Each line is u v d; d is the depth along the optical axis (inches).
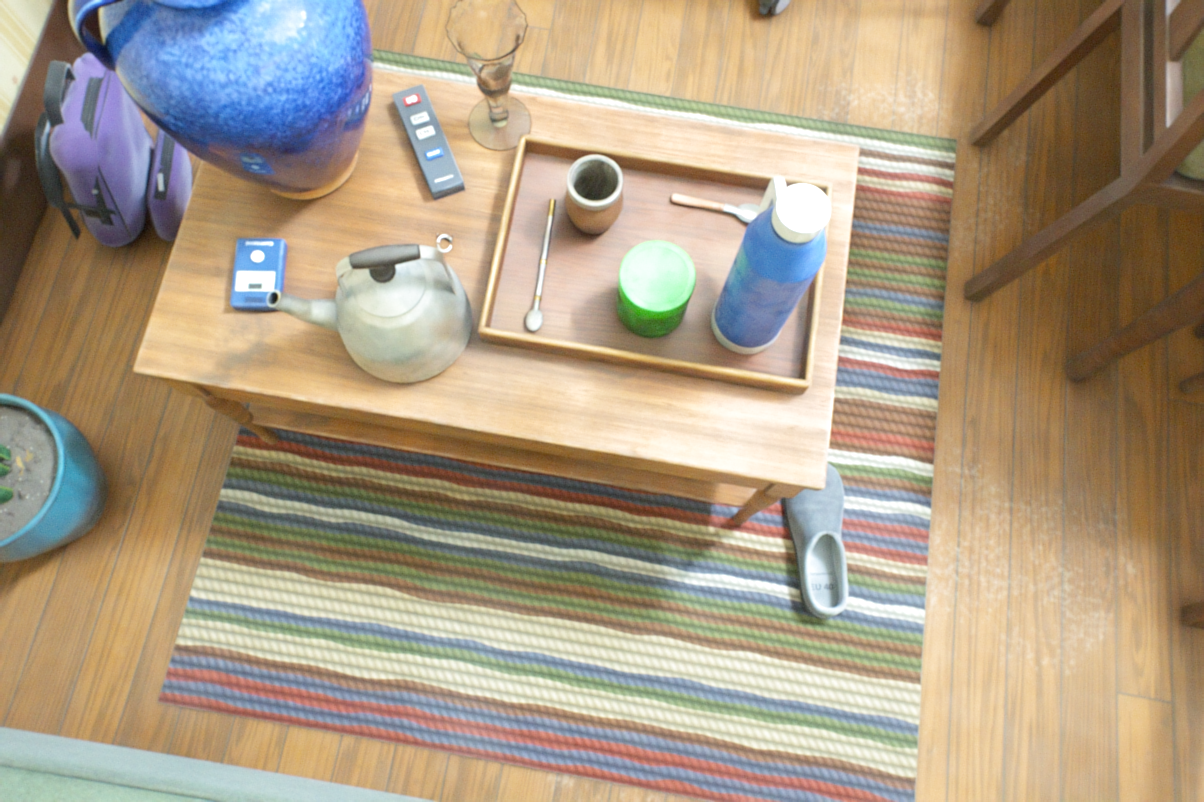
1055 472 63.59
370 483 62.35
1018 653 60.12
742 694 58.88
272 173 42.18
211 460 62.82
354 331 43.04
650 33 73.21
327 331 47.04
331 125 40.51
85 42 36.79
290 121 38.61
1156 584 61.55
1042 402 65.01
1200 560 62.05
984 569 61.61
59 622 59.67
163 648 59.30
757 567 61.18
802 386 45.08
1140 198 51.63
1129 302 67.27
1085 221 54.74
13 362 64.56
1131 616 60.93
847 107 71.57
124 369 64.55
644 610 60.26
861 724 58.51
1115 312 67.03
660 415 46.07
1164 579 61.65
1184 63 51.17
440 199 49.29
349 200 49.18
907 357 65.59
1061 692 59.49
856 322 66.29
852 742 58.19
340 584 60.41
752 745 58.03
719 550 61.46
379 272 40.58
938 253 67.95
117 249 67.12
